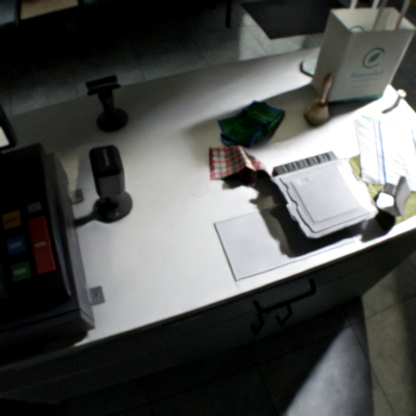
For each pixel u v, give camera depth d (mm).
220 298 767
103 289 773
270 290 832
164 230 851
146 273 794
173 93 1102
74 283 667
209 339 1098
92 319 714
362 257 901
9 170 716
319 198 855
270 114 1050
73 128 1023
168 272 797
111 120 1017
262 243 835
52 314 633
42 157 738
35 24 2634
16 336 612
